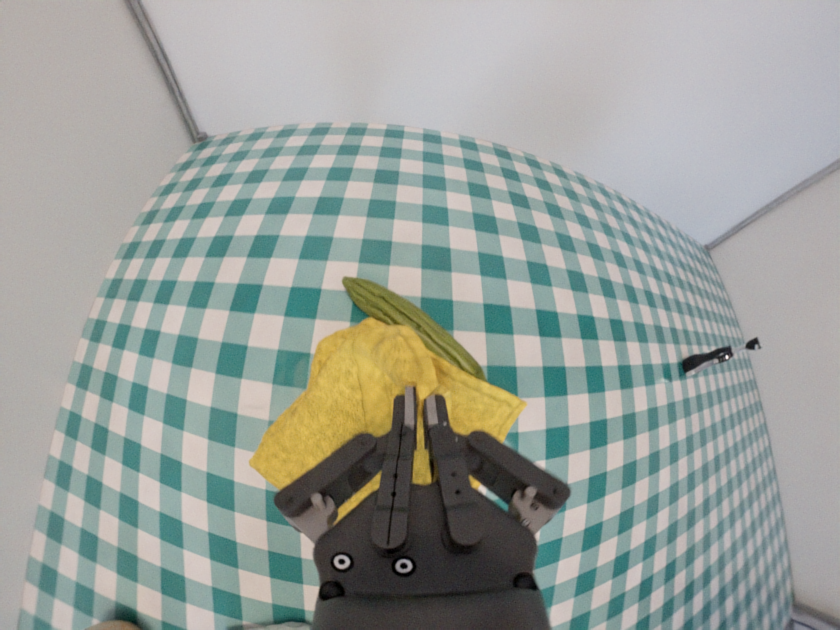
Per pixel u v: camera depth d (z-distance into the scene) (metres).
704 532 0.195
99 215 0.208
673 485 0.234
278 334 0.262
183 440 0.197
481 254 0.337
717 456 0.259
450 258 0.328
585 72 0.266
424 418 0.139
